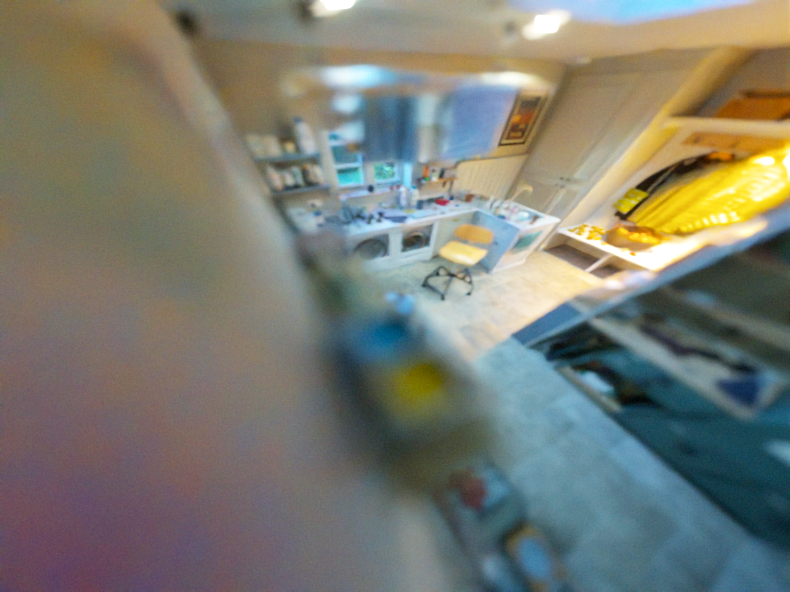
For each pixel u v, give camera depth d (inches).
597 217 119.24
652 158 93.01
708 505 50.48
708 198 83.07
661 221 96.38
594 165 92.18
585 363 71.14
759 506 42.53
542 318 68.65
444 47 58.05
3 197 2.26
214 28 40.78
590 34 46.55
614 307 57.93
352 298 21.15
